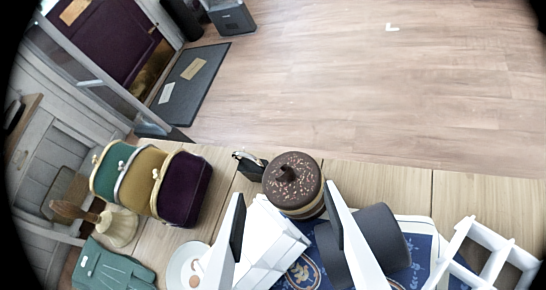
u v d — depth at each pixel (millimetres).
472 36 1348
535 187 282
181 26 2230
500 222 281
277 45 1895
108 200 476
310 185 314
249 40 2059
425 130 1175
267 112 1580
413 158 1130
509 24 1298
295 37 1872
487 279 230
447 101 1208
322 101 1475
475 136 1076
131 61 1969
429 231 307
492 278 219
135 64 2013
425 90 1282
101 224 427
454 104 1187
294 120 1474
